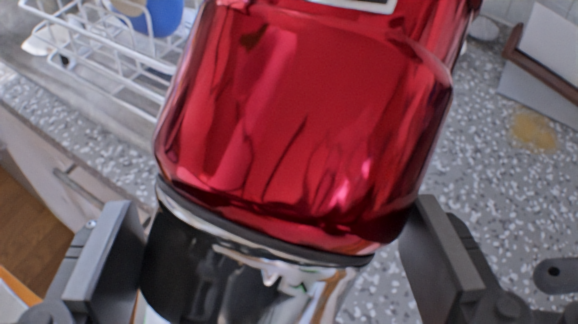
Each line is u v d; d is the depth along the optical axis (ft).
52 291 0.263
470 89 1.786
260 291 0.290
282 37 0.256
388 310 1.159
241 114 0.262
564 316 0.227
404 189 0.298
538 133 1.631
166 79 1.777
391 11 0.259
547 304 1.158
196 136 0.275
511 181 1.466
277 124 0.258
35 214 4.658
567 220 1.359
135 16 1.663
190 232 0.294
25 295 1.875
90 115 1.599
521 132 1.629
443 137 1.593
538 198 1.419
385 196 0.285
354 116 0.260
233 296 0.290
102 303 0.265
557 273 0.924
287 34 0.255
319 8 0.258
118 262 0.303
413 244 0.347
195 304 0.296
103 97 1.671
